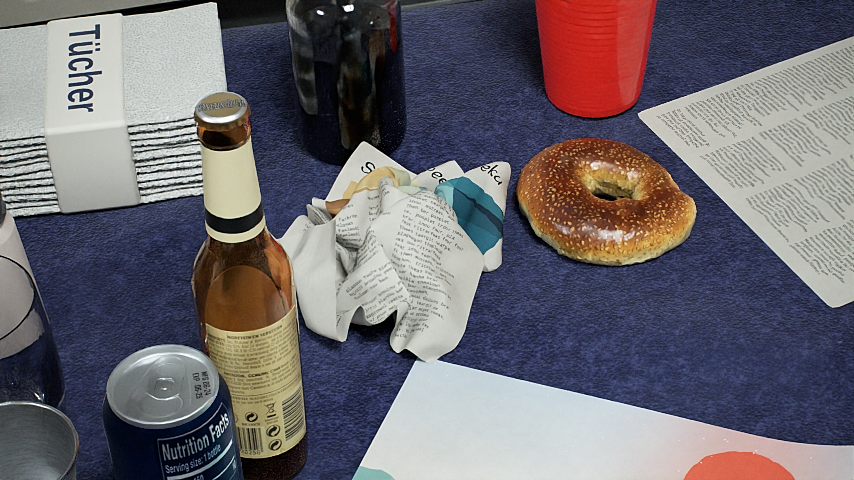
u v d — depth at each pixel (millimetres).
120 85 1104
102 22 1156
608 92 1153
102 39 1142
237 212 838
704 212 1102
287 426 918
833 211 1098
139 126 1084
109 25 1153
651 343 1014
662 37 1239
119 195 1111
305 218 1079
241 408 902
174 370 842
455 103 1187
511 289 1055
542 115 1176
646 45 1148
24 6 2161
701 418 975
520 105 1182
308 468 957
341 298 1021
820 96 1179
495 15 1265
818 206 1103
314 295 1010
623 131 1164
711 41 1233
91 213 1120
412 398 992
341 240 1067
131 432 817
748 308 1036
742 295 1046
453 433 972
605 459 954
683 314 1032
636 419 974
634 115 1176
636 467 949
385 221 1024
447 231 1031
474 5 1280
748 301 1042
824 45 1228
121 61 1124
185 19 1155
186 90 1098
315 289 1009
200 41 1135
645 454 955
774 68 1208
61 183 1098
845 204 1102
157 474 826
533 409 983
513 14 1266
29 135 1074
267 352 880
